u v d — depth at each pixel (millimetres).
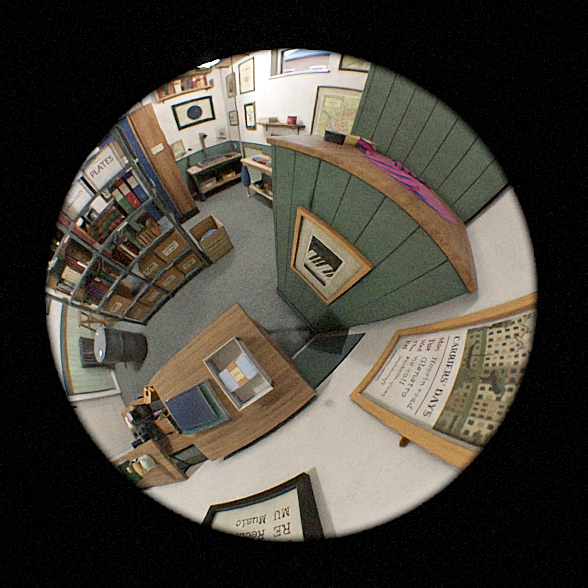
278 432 338
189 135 1144
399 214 213
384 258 326
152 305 1389
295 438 266
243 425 331
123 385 962
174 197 1545
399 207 202
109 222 410
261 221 2146
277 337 1555
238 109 984
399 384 197
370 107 190
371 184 207
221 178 2307
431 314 265
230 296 1675
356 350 516
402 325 367
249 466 208
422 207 177
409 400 146
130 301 1003
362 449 128
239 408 315
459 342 128
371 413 185
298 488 92
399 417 126
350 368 432
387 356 302
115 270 703
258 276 1793
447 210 229
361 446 136
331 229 407
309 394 390
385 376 253
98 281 527
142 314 1275
